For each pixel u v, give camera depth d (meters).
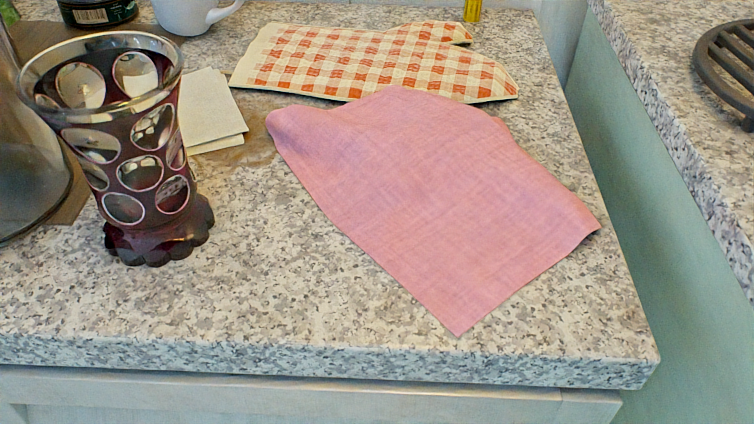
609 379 0.358
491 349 0.344
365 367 0.359
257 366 0.364
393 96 0.498
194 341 0.348
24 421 0.425
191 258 0.394
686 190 0.435
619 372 0.351
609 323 0.359
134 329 0.352
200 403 0.393
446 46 0.581
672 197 0.456
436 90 0.527
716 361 0.387
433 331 0.353
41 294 0.370
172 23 0.608
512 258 0.396
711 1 0.525
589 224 0.403
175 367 0.369
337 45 0.581
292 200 0.439
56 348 0.358
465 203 0.429
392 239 0.408
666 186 0.466
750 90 0.388
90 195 0.440
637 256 0.516
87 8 0.615
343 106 0.512
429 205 0.429
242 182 0.453
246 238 0.409
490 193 0.428
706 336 0.400
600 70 0.625
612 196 0.579
